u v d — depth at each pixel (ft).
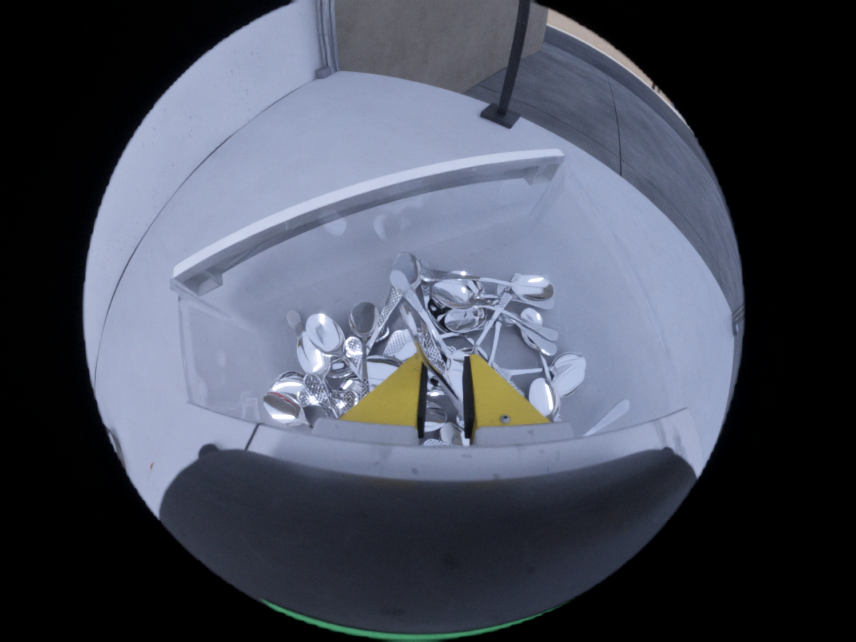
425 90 1.496
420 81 3.768
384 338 0.892
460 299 0.913
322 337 0.819
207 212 1.126
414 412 0.265
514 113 1.374
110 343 0.853
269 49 1.023
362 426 0.238
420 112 1.380
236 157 1.270
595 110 5.957
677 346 0.932
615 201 1.210
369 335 0.848
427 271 0.934
